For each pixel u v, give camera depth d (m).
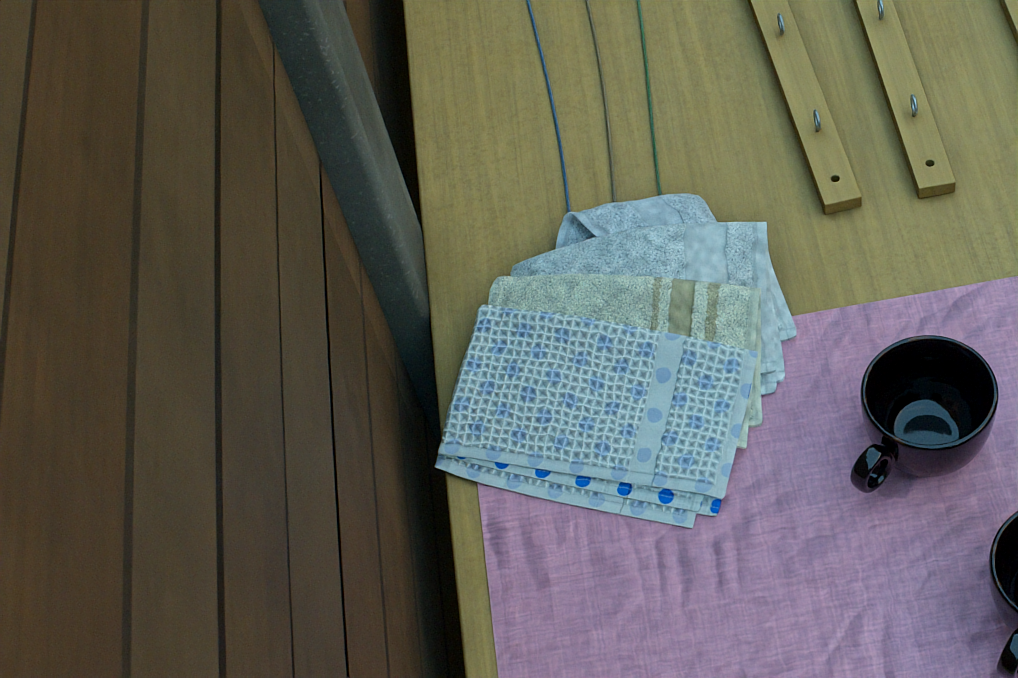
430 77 1.470
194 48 0.846
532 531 1.224
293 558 0.865
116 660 0.576
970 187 1.412
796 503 1.241
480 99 1.457
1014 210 1.399
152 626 0.622
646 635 1.180
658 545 1.220
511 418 1.248
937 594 1.203
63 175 0.612
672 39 1.500
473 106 1.452
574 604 1.192
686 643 1.178
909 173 1.419
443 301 1.337
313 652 0.869
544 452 1.243
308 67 1.085
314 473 0.953
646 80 1.472
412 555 1.232
